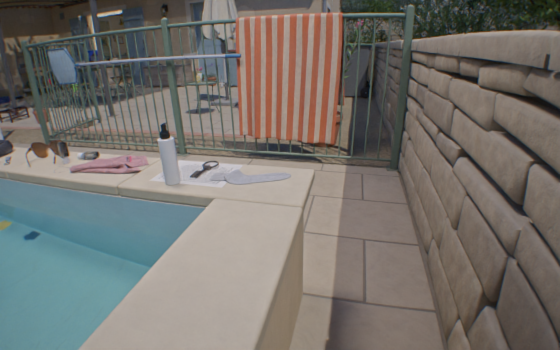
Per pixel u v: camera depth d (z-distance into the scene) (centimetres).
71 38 249.0
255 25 206.6
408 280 117.4
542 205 49.6
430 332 93.6
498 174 68.4
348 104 471.0
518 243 56.3
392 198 181.5
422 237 136.0
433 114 130.9
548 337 40.8
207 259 56.7
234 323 43.0
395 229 151.0
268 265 54.8
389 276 120.2
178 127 255.1
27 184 101.7
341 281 118.8
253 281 51.1
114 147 294.2
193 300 47.2
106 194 91.9
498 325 62.5
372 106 451.8
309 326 99.3
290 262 79.5
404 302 106.9
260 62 213.9
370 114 400.6
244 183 87.6
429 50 138.9
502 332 60.5
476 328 68.8
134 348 38.6
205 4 436.4
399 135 211.3
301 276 104.2
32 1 646.0
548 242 46.9
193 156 261.7
